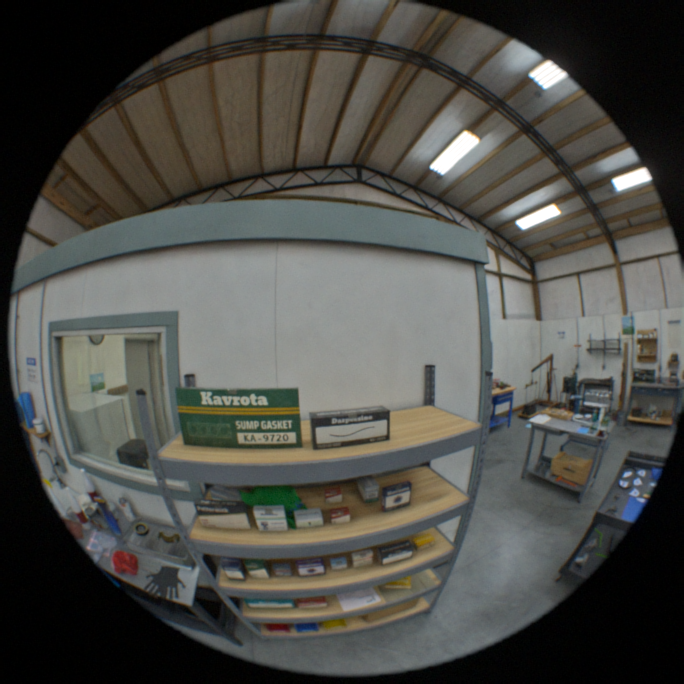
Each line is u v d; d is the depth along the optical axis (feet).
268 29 2.150
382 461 2.171
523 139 7.059
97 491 2.043
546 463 6.916
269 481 1.882
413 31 2.873
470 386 4.190
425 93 6.743
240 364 3.179
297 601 2.084
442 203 14.997
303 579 2.103
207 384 3.034
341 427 2.371
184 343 2.958
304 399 3.399
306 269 3.465
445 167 11.363
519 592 1.935
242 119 7.047
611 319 9.918
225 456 1.957
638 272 6.820
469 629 1.411
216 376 3.077
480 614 1.789
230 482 1.781
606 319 10.416
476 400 4.232
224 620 1.483
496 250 16.422
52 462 1.397
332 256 3.572
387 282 3.792
